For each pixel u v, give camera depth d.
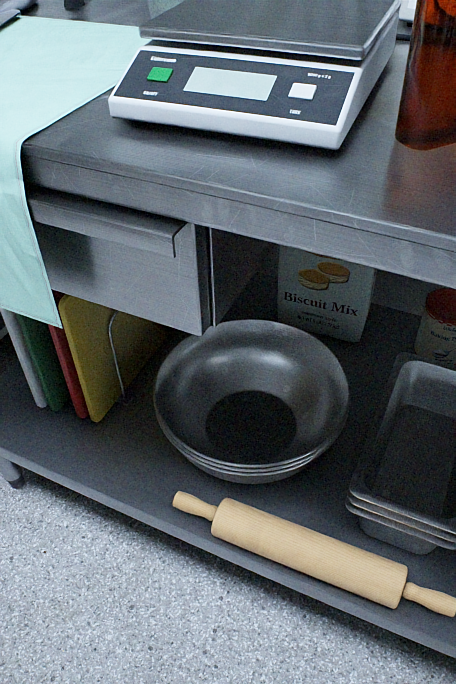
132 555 1.175
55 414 1.130
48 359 1.049
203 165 0.458
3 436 1.093
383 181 0.434
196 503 0.931
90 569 1.154
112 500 0.997
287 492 0.993
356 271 1.127
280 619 1.075
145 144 0.489
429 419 1.043
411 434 1.019
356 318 1.207
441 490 0.935
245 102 0.469
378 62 0.540
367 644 1.038
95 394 1.062
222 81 0.483
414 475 0.958
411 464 0.974
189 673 1.009
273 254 1.460
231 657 1.028
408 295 1.359
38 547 1.190
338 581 0.836
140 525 1.224
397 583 0.809
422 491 0.935
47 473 1.053
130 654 1.034
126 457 1.053
